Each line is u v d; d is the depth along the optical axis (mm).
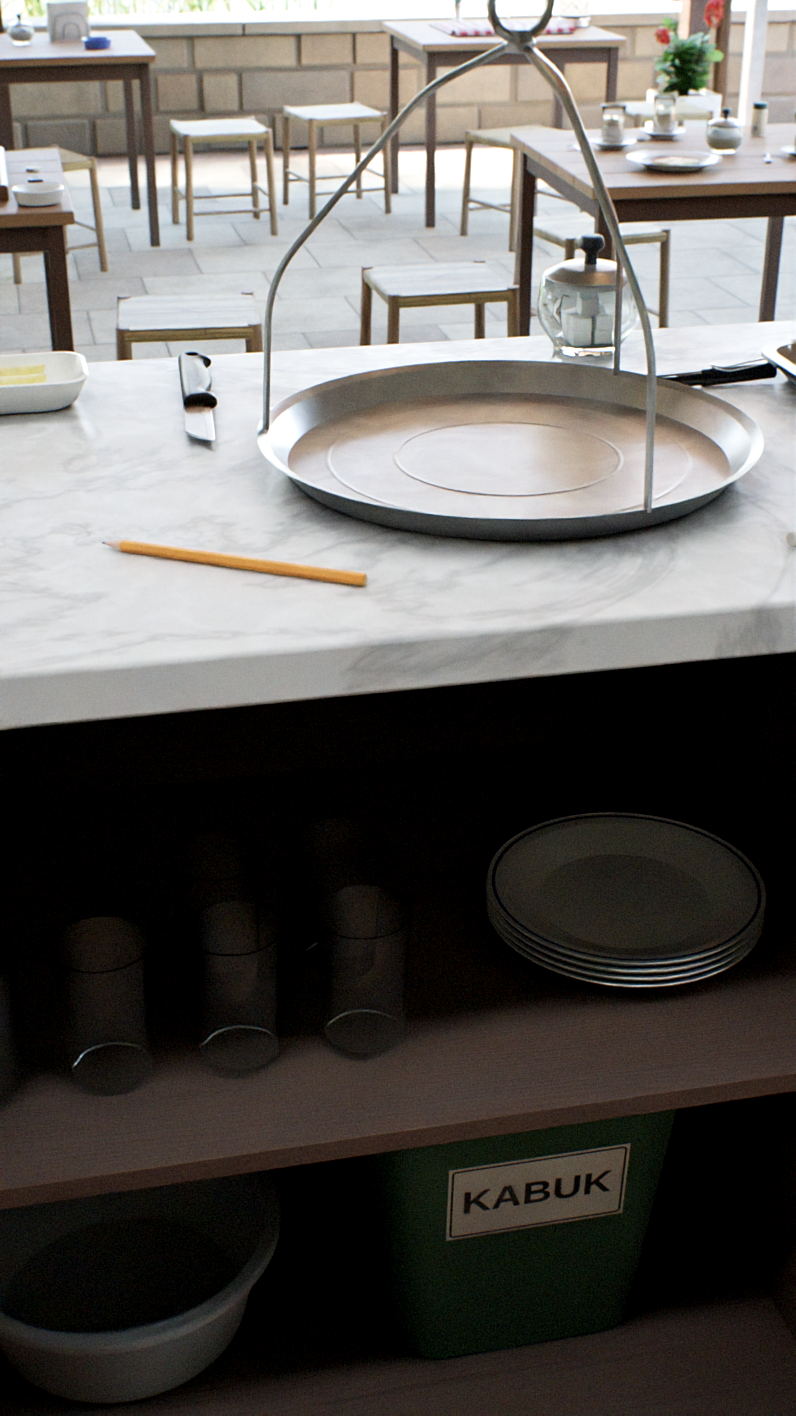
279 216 6585
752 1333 1580
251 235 6284
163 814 1625
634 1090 1271
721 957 1368
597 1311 1561
